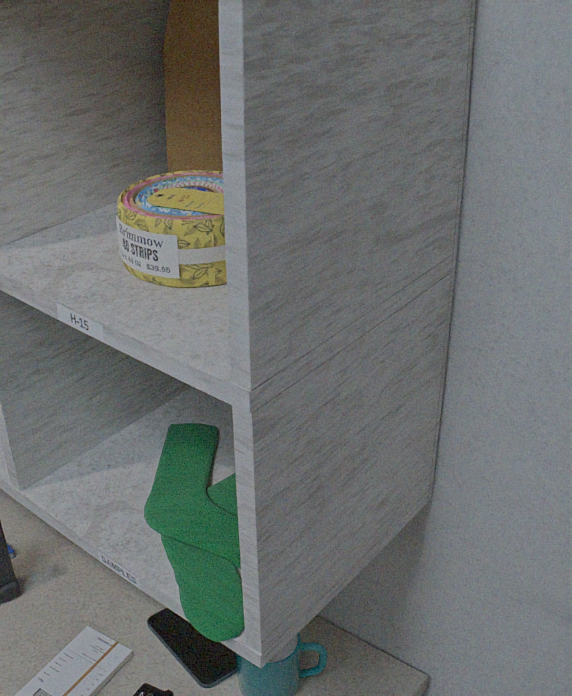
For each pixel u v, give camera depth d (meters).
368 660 1.061
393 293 0.709
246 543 0.649
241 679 0.986
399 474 0.828
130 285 0.720
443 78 0.680
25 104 0.769
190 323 0.662
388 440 0.783
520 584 0.890
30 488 0.895
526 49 0.684
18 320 0.831
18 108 0.763
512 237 0.754
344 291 0.643
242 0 0.466
